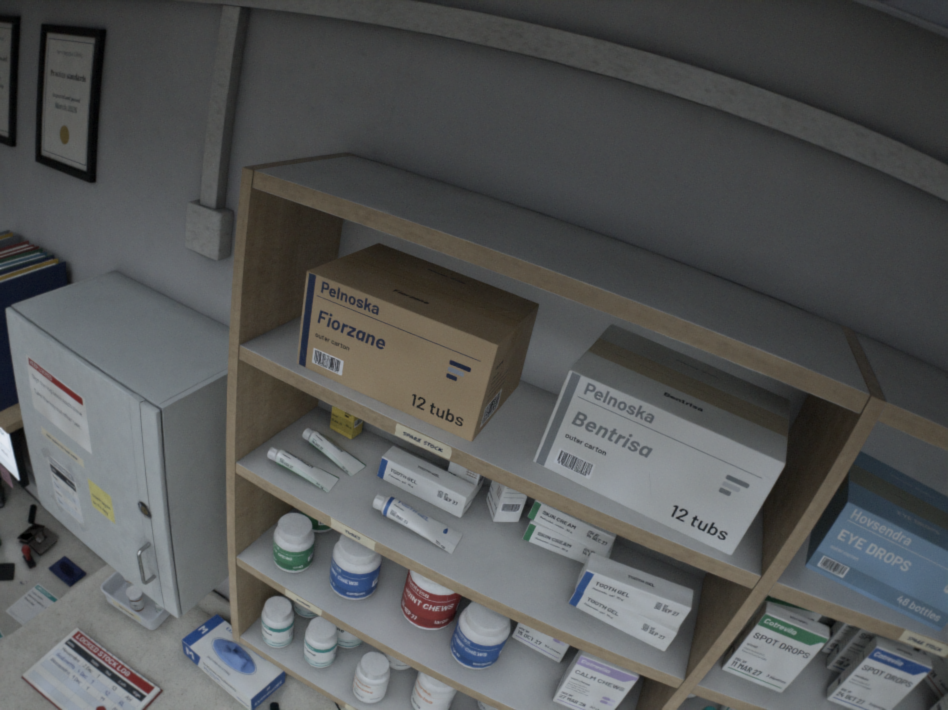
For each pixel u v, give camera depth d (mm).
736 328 563
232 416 839
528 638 935
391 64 804
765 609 663
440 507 894
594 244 710
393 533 827
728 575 615
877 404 495
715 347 545
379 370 731
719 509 613
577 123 736
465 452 697
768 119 623
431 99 800
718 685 683
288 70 869
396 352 713
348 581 927
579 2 682
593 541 825
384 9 754
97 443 939
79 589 1398
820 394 517
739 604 629
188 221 1005
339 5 776
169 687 1245
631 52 658
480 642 846
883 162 583
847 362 560
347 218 656
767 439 603
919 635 540
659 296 592
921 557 542
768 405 678
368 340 722
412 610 919
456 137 805
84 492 1030
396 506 840
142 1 938
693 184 705
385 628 915
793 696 674
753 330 571
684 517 636
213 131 933
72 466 1017
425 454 995
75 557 1666
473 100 778
